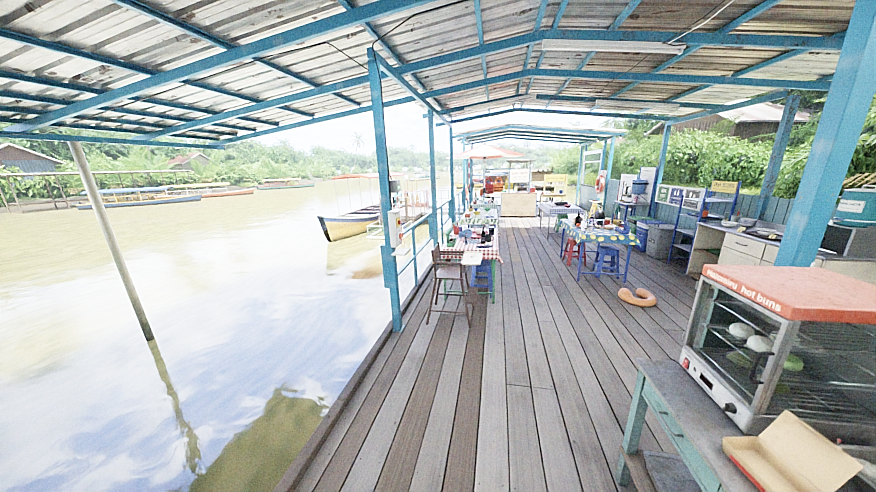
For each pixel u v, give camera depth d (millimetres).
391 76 2637
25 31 1563
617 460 1571
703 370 1070
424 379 2240
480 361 2431
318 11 1852
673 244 4453
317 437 1719
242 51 2006
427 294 3764
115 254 3362
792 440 768
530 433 1754
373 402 2031
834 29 2114
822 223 1080
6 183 22414
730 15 2094
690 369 1142
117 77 2239
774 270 996
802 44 2173
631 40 2384
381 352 2592
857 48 932
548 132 9459
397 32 2296
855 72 938
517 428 1791
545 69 3456
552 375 2237
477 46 2620
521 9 2195
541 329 2869
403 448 1684
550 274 4312
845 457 672
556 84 4228
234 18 1786
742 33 2321
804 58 2616
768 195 3330
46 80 2064
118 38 1783
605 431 1747
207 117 3384
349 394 2057
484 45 2607
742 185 10437
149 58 2054
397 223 2586
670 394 1066
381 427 1831
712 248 3833
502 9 2156
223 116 3339
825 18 1995
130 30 1745
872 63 919
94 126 3175
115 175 29057
